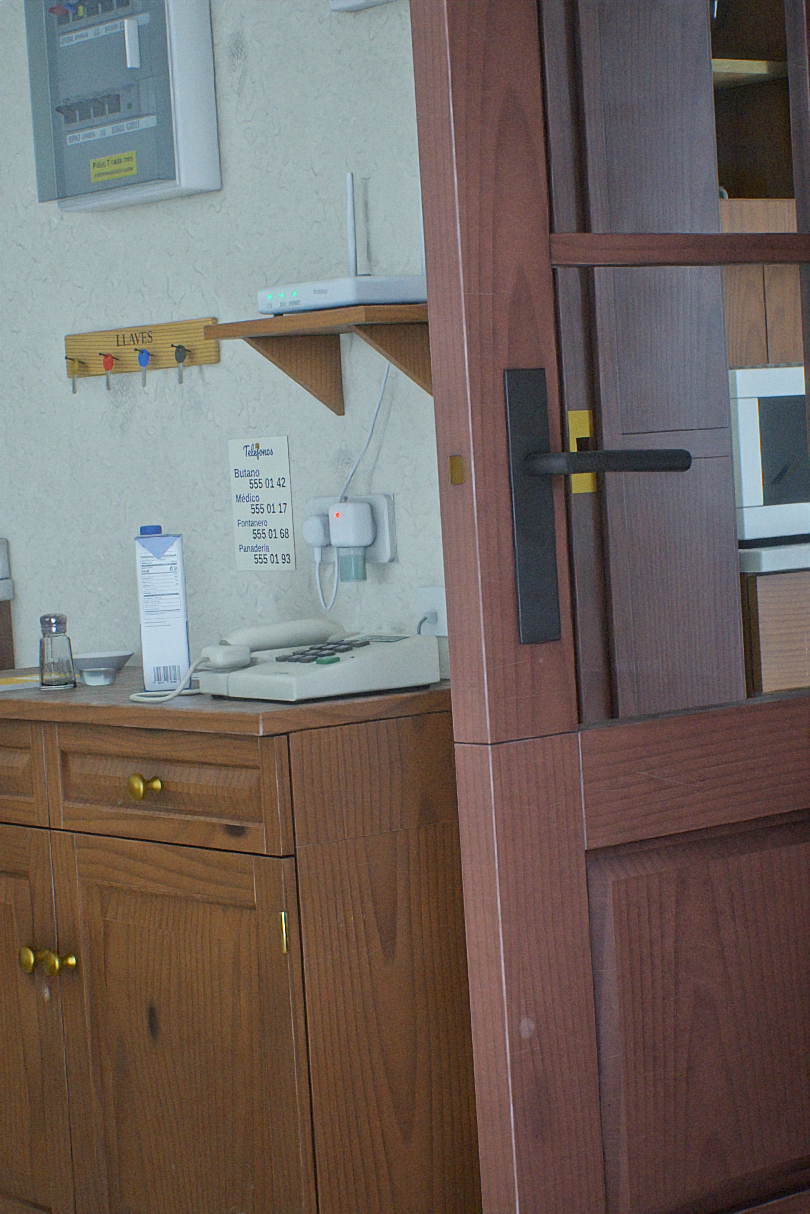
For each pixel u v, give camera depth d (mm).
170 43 3697
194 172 3714
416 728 3295
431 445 3456
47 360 4113
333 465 3610
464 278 2095
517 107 2128
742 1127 2293
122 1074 3479
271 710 3179
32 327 4137
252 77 3674
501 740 2121
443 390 2119
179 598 3532
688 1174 2254
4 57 4134
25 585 4213
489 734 2114
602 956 2201
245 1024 3269
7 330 4192
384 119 3473
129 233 3923
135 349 3857
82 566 4088
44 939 3592
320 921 3213
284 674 3266
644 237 2224
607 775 2191
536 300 2141
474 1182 3353
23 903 3636
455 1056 3334
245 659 3378
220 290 3768
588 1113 2180
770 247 2315
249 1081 3273
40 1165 3657
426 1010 3307
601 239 2195
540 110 2142
